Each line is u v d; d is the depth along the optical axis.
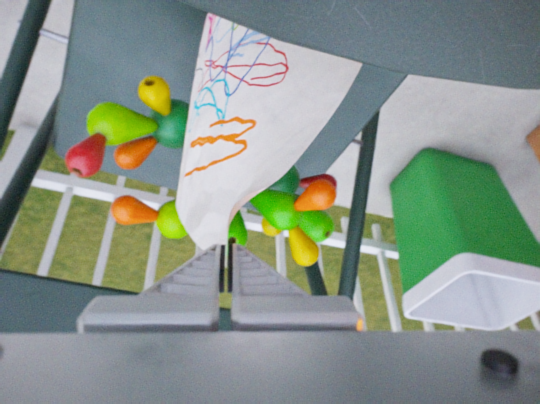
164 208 0.398
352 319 0.099
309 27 0.160
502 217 1.127
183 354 0.081
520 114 1.149
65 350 0.081
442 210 1.078
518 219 1.149
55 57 0.981
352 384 0.074
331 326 0.099
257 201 0.406
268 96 0.235
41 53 0.973
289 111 0.217
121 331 0.094
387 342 0.088
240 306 0.101
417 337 0.091
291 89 0.224
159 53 0.483
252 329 0.097
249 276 0.140
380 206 1.428
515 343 0.090
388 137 1.197
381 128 1.171
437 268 1.034
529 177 1.341
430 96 1.095
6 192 0.500
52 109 0.656
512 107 1.130
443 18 0.158
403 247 1.184
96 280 0.980
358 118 0.562
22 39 0.473
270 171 0.198
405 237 1.187
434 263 1.049
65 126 0.558
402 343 0.088
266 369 0.077
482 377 0.077
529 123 1.173
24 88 1.041
